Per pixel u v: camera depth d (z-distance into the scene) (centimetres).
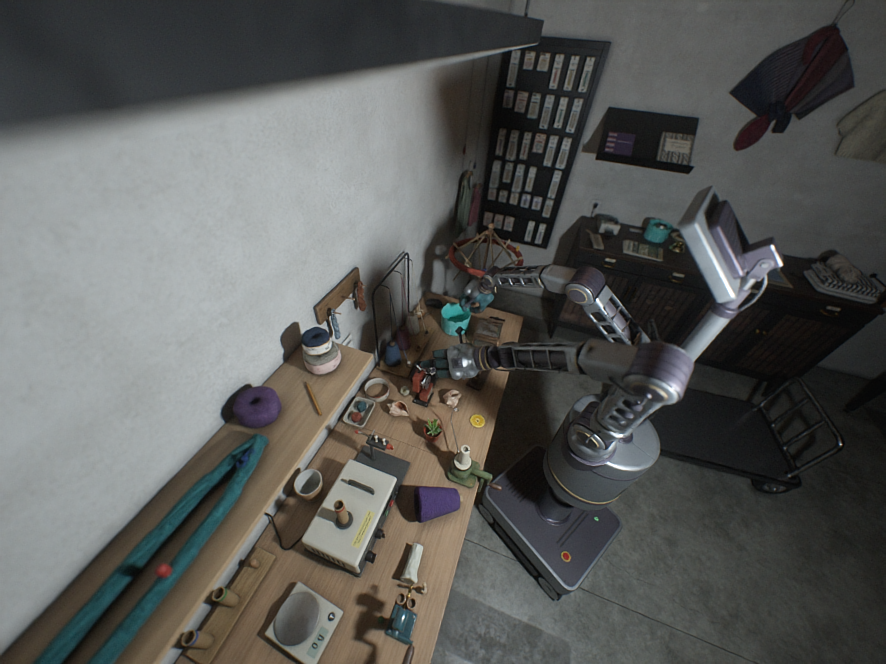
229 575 113.6
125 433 67.5
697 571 198.2
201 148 66.2
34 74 11.3
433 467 146.9
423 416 165.4
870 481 245.9
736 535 213.8
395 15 29.7
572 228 328.6
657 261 257.6
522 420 267.1
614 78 249.6
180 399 77.2
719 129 247.6
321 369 103.2
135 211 58.6
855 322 237.1
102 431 63.3
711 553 205.5
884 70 205.5
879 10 192.8
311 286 112.4
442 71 164.5
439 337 207.1
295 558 119.8
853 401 286.7
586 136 277.9
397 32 30.7
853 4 191.0
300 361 109.8
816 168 243.0
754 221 275.3
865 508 231.1
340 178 111.1
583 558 175.0
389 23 29.2
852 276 223.8
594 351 79.8
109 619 61.9
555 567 171.4
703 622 181.0
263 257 89.0
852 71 207.2
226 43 16.8
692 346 96.8
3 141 11.3
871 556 209.3
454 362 113.0
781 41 212.0
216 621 105.2
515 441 253.3
